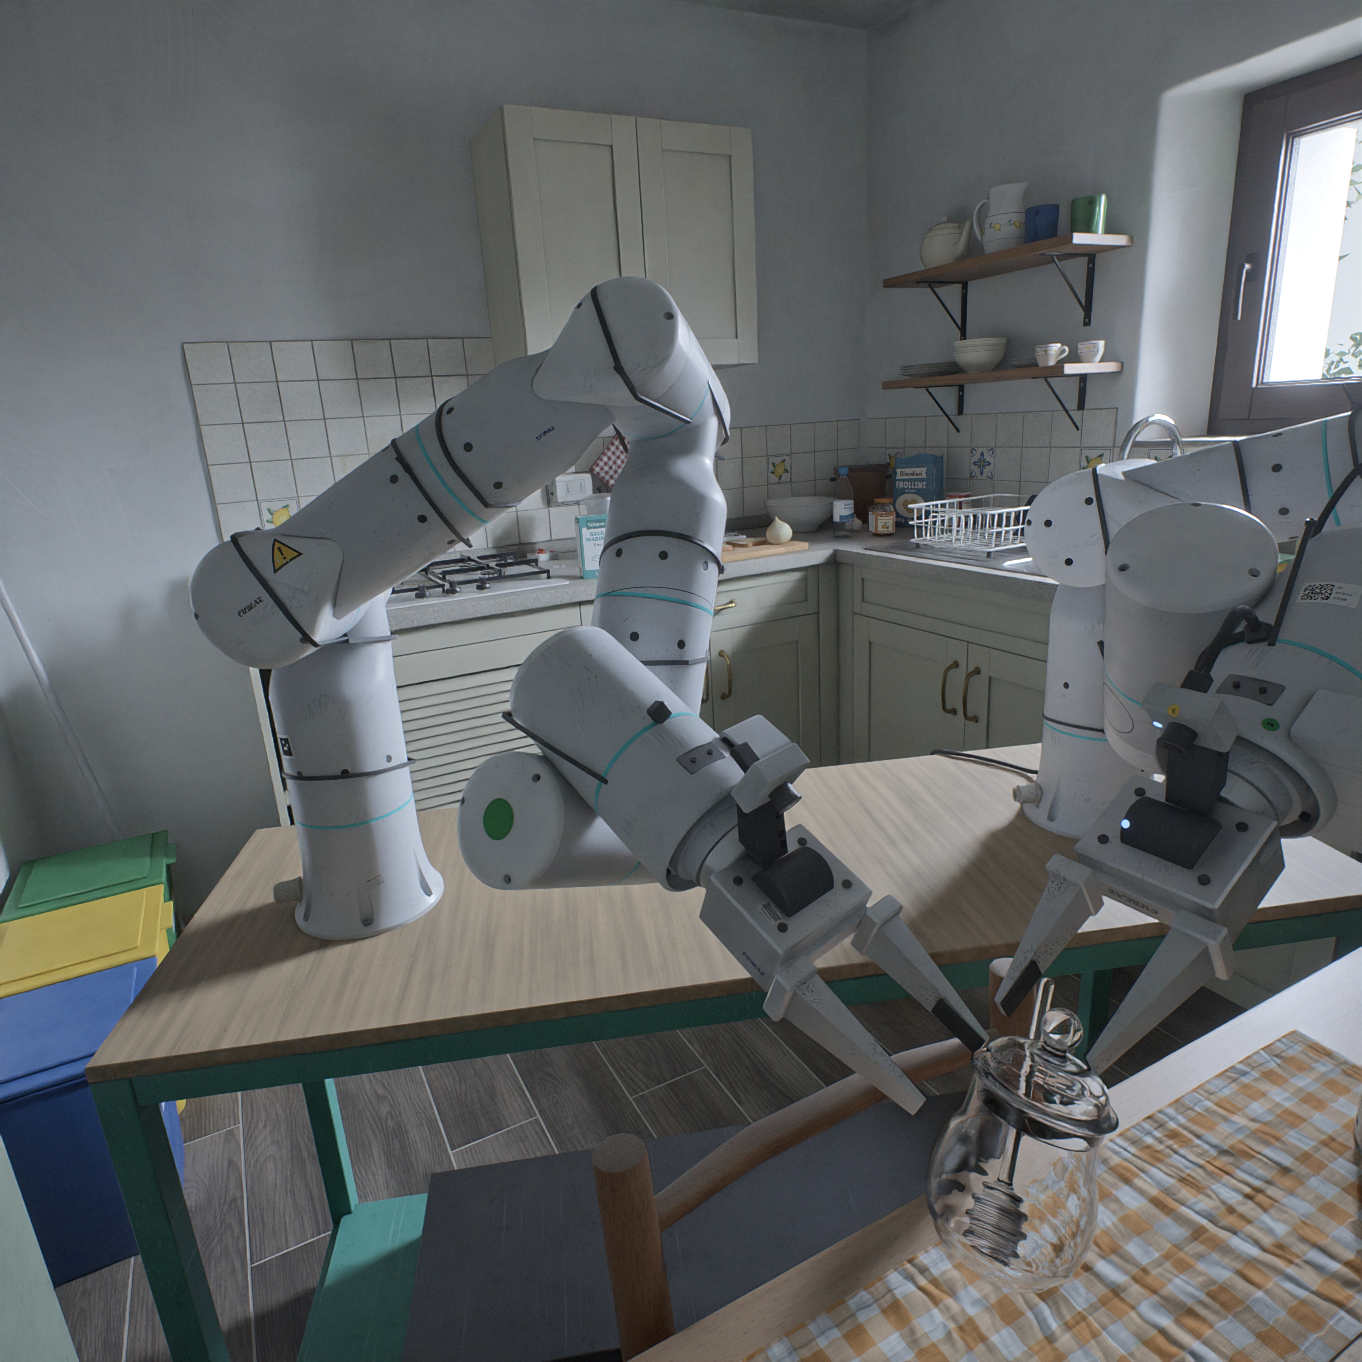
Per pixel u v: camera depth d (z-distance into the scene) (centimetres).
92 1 198.7
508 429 72.3
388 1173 160.4
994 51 247.2
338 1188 133.3
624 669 61.8
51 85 198.6
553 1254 115.0
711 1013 82.1
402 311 242.9
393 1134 169.3
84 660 227.2
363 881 92.0
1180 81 205.0
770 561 244.7
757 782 49.7
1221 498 81.6
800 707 265.5
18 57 194.9
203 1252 147.0
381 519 74.9
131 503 224.1
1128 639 61.4
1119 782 101.2
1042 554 92.6
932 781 121.1
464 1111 173.9
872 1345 51.6
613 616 72.5
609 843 65.5
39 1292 16.7
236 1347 131.2
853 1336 52.2
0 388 206.7
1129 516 86.1
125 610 228.9
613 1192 52.7
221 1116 176.6
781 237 290.0
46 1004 149.1
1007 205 235.5
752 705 257.9
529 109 217.2
